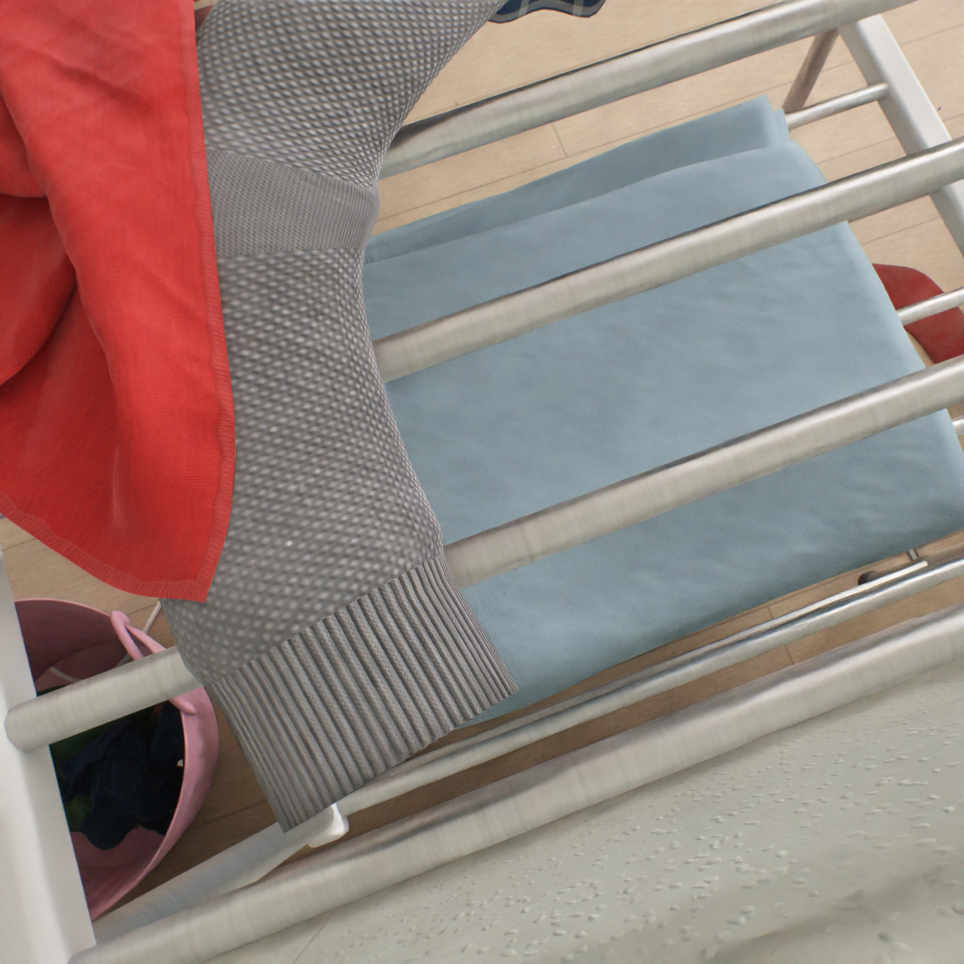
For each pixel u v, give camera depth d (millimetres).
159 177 295
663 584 706
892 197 320
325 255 295
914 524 721
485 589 692
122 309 277
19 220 319
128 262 283
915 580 723
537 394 739
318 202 299
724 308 757
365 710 262
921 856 353
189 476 281
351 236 297
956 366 301
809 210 315
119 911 326
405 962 499
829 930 315
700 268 316
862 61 854
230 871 427
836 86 1470
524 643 685
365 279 766
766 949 320
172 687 279
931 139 815
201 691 1184
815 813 479
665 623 704
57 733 277
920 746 540
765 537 714
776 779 605
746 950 326
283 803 259
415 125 325
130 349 274
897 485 720
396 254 777
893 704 722
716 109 1461
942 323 1359
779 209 315
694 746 272
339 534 274
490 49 1492
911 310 778
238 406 288
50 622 1129
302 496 279
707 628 1262
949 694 673
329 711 262
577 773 271
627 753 272
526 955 424
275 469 283
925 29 1495
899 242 1402
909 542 729
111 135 296
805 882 375
